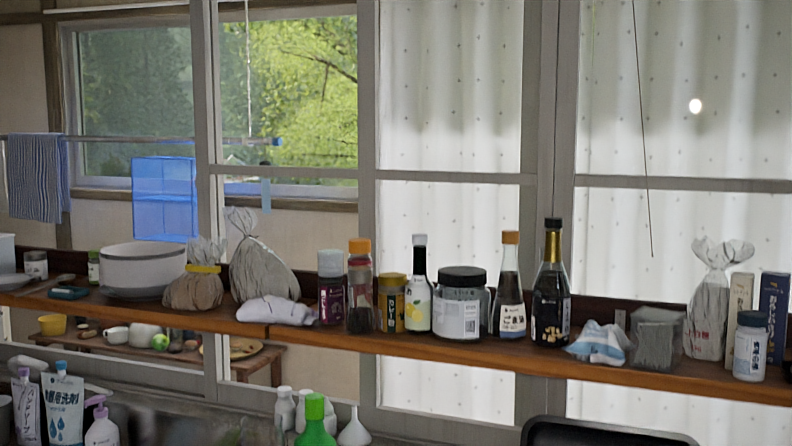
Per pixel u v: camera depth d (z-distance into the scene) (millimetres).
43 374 1859
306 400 1512
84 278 1821
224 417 1757
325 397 1653
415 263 1346
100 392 1895
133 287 1569
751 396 1110
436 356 1295
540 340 1274
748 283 1144
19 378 2018
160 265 1584
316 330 1390
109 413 1865
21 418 1888
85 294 1653
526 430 1461
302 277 1632
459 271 1328
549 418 1454
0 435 1905
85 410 1895
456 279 1297
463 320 1297
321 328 1403
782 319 1179
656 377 1159
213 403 1828
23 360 2004
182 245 1691
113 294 1622
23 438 1899
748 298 1147
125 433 1854
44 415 1953
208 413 1780
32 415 1887
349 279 1358
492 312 1334
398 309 1363
